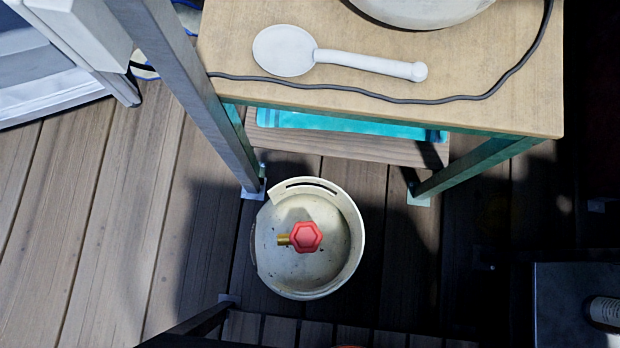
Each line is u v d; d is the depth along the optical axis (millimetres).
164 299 962
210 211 1009
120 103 1063
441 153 879
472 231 1015
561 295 792
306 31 512
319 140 878
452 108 495
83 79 916
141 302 959
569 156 1064
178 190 1019
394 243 1004
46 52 844
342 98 494
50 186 1013
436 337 834
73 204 1004
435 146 882
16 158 1025
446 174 797
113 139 1042
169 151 1040
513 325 970
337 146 876
